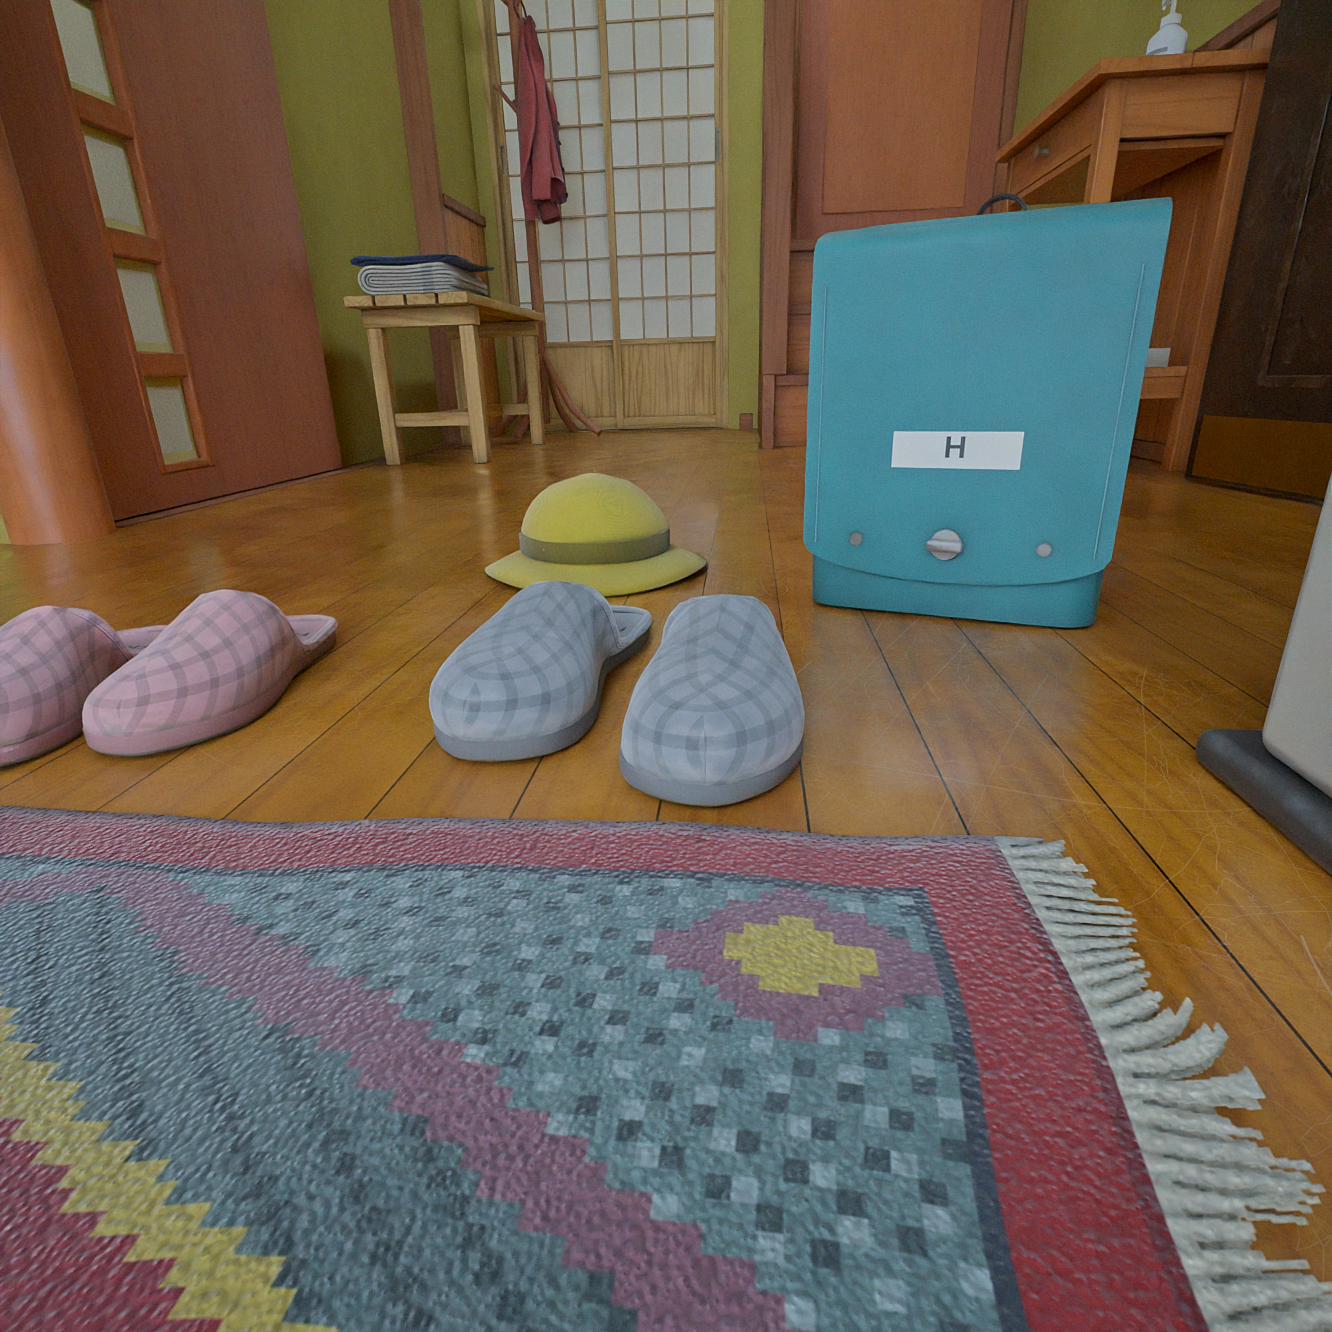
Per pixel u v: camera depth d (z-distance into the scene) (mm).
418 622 738
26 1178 219
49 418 1142
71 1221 207
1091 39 2130
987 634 658
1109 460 596
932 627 680
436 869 353
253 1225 204
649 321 3131
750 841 367
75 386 1190
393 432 2138
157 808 423
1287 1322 178
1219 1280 191
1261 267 1261
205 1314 186
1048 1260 192
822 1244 197
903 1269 191
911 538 679
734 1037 259
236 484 1658
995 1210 204
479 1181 215
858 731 488
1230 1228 198
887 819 392
